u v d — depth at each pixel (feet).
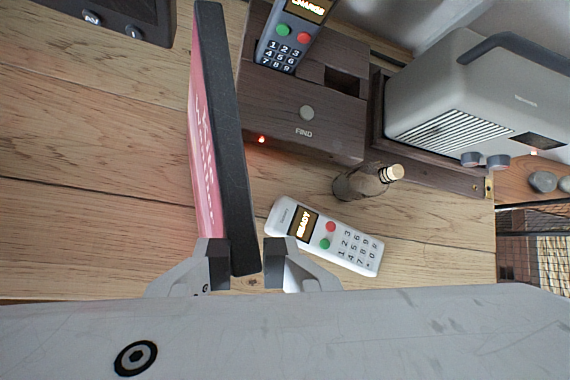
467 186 1.452
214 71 0.425
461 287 0.284
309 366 0.194
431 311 0.248
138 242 0.907
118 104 0.947
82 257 0.848
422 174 1.352
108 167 0.908
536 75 1.055
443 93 0.951
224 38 0.439
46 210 0.835
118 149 0.926
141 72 0.987
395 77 1.215
